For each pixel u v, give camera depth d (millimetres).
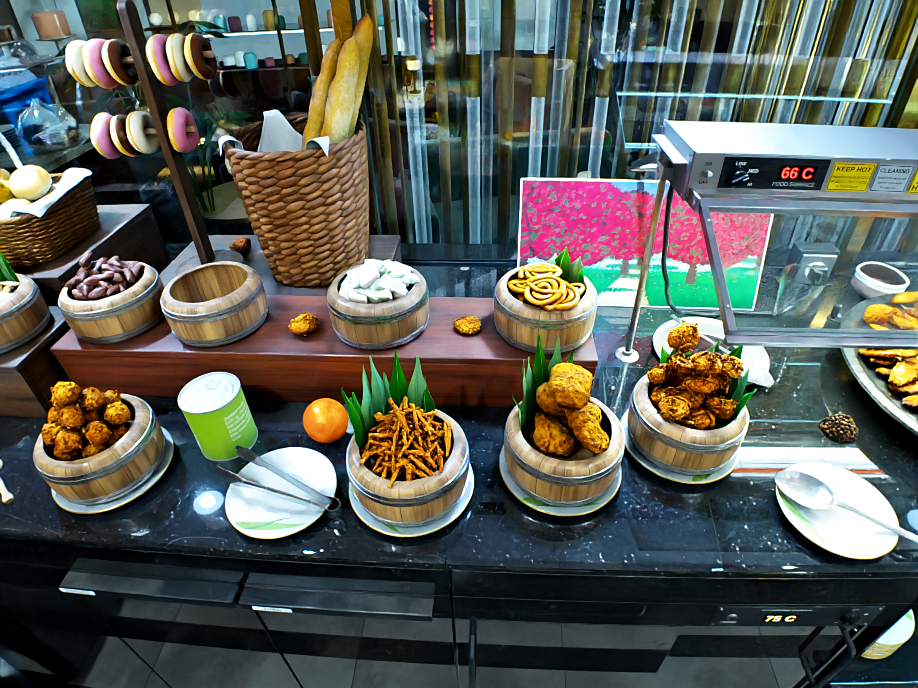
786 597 829
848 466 851
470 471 847
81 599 999
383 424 767
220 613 982
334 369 951
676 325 1173
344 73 916
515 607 889
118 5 851
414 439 747
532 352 917
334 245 1078
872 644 928
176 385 1001
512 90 1362
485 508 810
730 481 837
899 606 838
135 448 800
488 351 928
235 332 948
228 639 1057
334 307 910
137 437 807
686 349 819
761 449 887
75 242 1129
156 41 884
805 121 1372
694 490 825
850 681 1029
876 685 1020
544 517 795
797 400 979
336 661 1087
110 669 1241
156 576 909
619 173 1407
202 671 1189
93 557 885
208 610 978
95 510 795
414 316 923
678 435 787
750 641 981
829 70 1224
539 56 1237
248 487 834
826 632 949
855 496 792
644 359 1086
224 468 881
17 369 903
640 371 1057
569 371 758
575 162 1467
